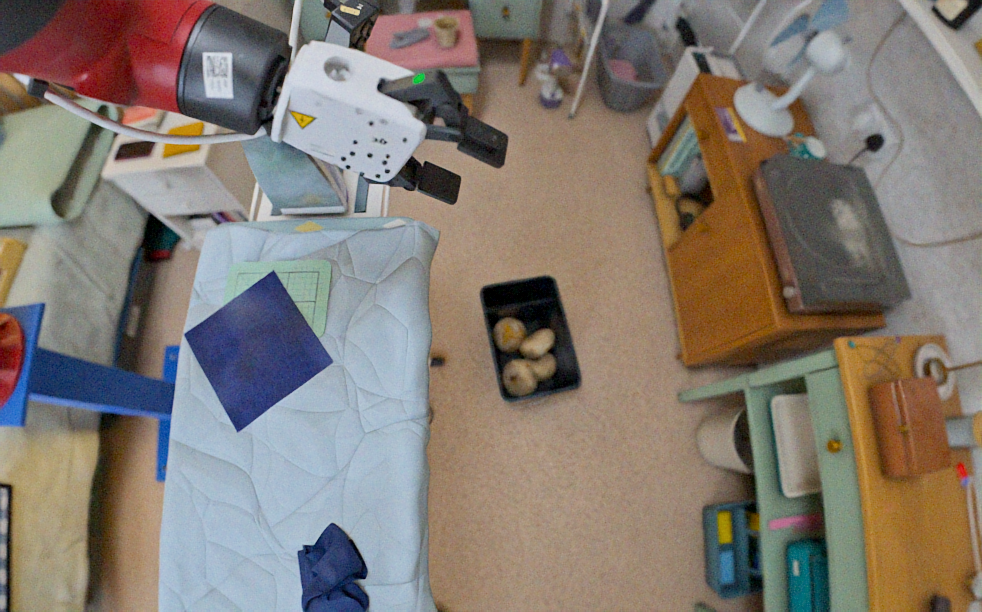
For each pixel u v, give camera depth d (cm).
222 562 47.6
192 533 48.5
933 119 73.6
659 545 128.2
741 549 119.5
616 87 171.3
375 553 49.3
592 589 123.3
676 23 173.5
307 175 55.2
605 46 186.7
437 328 150.4
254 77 22.5
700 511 132.0
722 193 110.9
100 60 17.4
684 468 136.8
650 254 163.4
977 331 67.0
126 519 122.5
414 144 28.4
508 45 201.3
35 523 83.4
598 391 145.0
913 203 82.7
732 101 112.8
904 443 58.9
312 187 58.0
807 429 99.4
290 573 47.9
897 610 54.3
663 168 155.4
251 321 58.0
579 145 180.1
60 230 99.8
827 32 80.9
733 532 125.1
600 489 134.1
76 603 89.5
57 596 83.8
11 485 77.4
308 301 59.6
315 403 55.2
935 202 76.4
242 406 54.4
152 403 96.8
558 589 123.2
